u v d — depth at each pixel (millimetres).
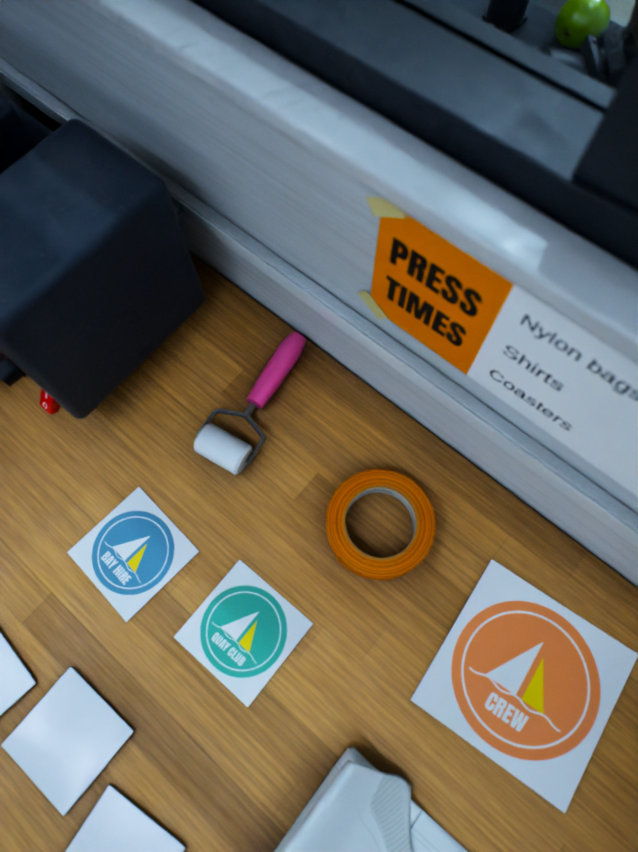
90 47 573
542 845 563
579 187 344
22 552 672
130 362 679
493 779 582
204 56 426
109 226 523
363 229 489
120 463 706
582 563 651
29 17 614
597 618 631
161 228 574
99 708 609
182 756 597
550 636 626
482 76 375
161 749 599
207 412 726
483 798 577
